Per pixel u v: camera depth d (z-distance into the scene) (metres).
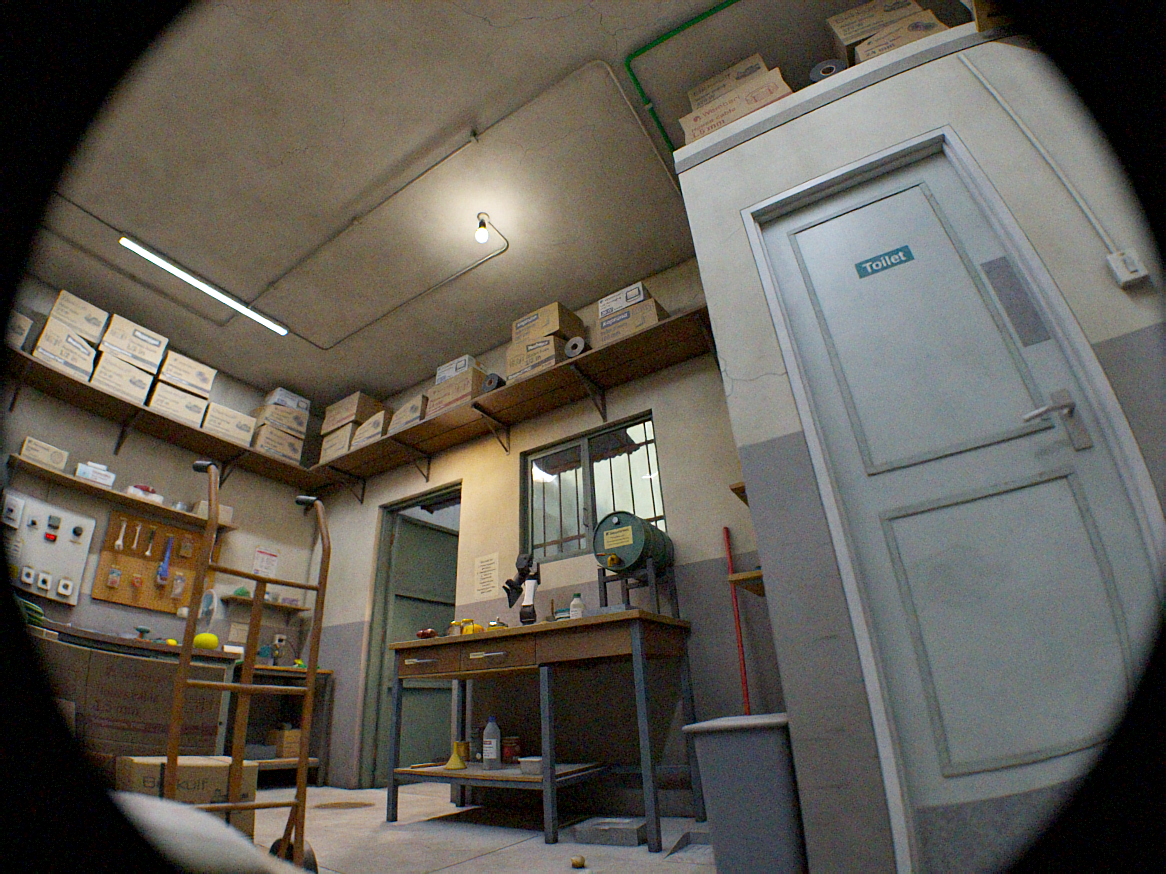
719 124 2.016
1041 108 1.281
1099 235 1.099
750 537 2.516
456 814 2.486
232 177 2.566
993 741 0.944
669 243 3.248
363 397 4.231
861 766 1.012
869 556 1.212
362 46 2.074
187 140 2.327
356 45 2.066
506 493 3.455
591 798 2.430
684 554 2.658
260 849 1.282
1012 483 1.096
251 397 4.279
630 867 1.552
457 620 3.275
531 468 3.501
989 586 1.056
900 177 1.524
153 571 3.236
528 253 3.254
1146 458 0.914
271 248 3.035
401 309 3.631
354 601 3.865
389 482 4.164
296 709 3.786
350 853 1.737
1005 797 0.888
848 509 1.276
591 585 2.871
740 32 2.129
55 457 2.730
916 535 1.173
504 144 2.582
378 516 4.107
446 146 2.564
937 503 1.169
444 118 2.427
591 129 2.540
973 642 1.034
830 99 1.702
